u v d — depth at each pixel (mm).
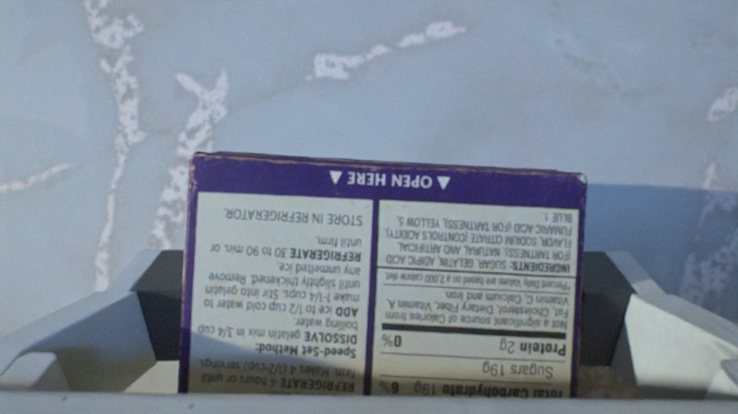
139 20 117
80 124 116
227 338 83
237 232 83
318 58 115
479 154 113
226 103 115
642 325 83
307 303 83
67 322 78
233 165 84
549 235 83
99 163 115
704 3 113
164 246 114
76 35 117
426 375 82
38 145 116
